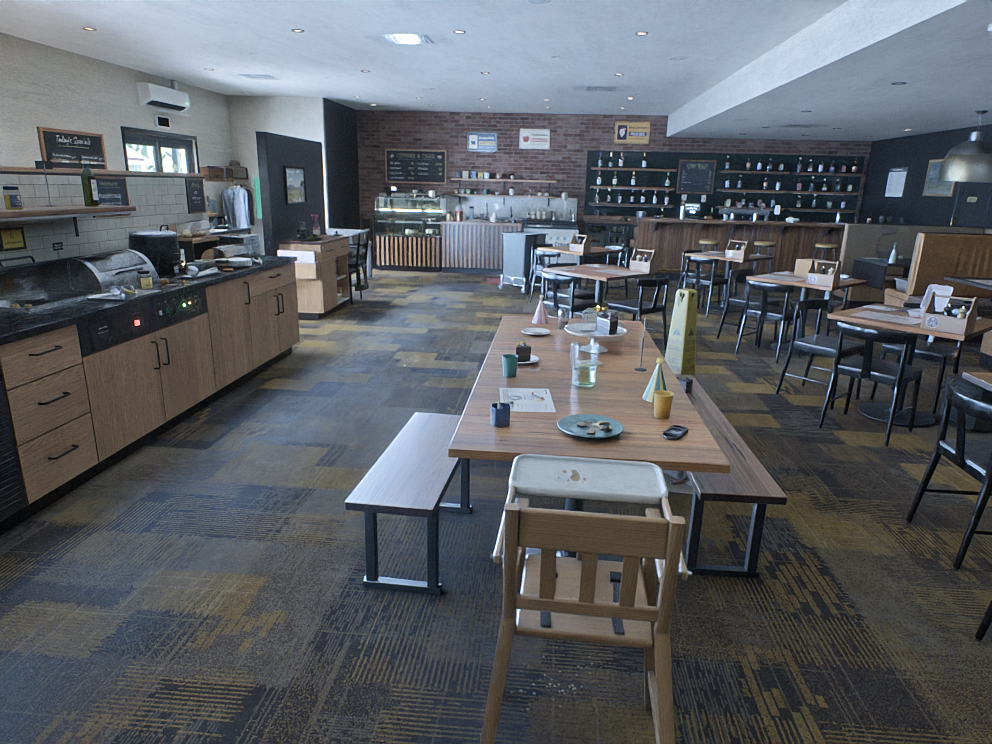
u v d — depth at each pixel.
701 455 2.127
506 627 1.524
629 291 10.385
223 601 2.524
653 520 1.386
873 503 3.465
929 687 2.177
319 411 4.627
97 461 3.434
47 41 7.427
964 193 10.000
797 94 7.099
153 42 7.328
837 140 13.062
